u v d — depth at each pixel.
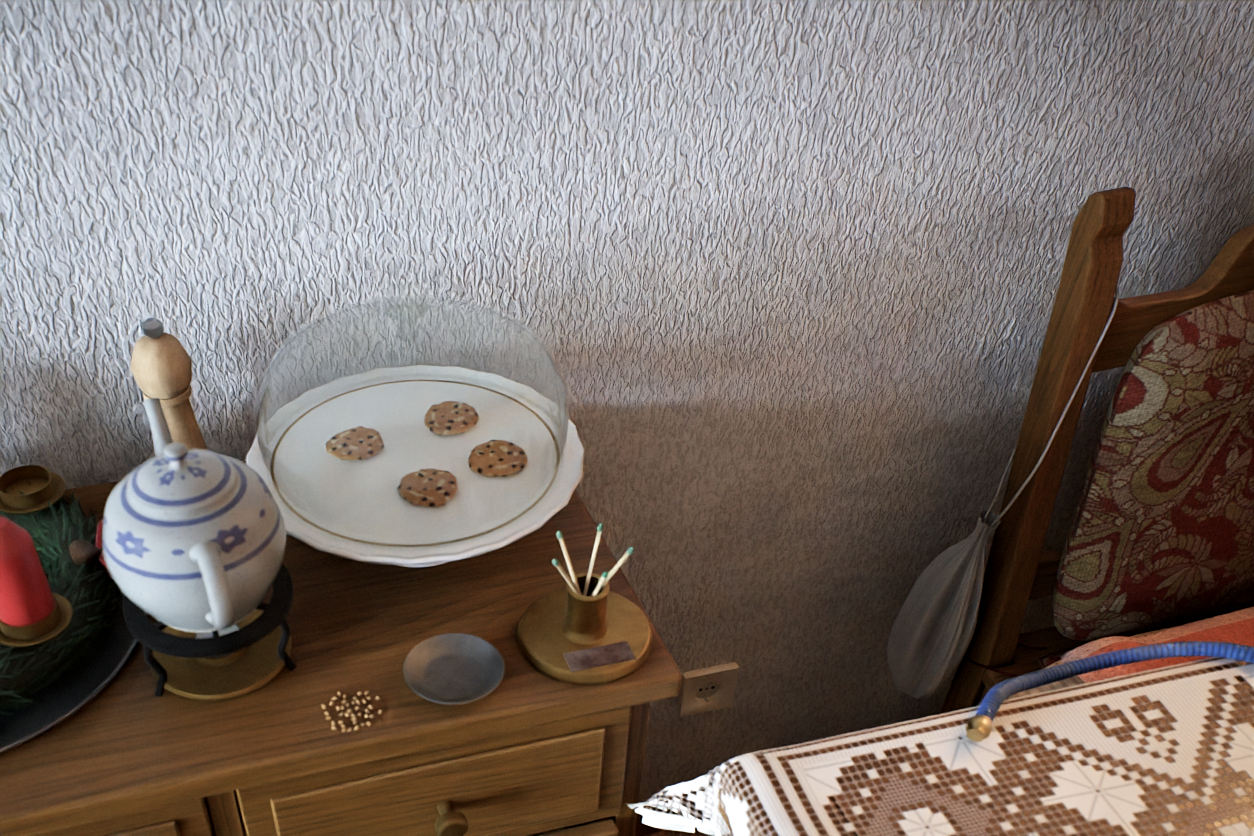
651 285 1.252
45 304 1.108
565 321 1.254
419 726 0.969
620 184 1.170
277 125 1.054
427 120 1.083
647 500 1.448
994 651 1.511
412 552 0.998
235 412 1.228
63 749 0.962
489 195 1.143
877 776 0.999
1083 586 1.422
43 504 1.082
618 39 1.081
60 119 1.010
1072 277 1.260
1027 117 1.239
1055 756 1.012
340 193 1.106
